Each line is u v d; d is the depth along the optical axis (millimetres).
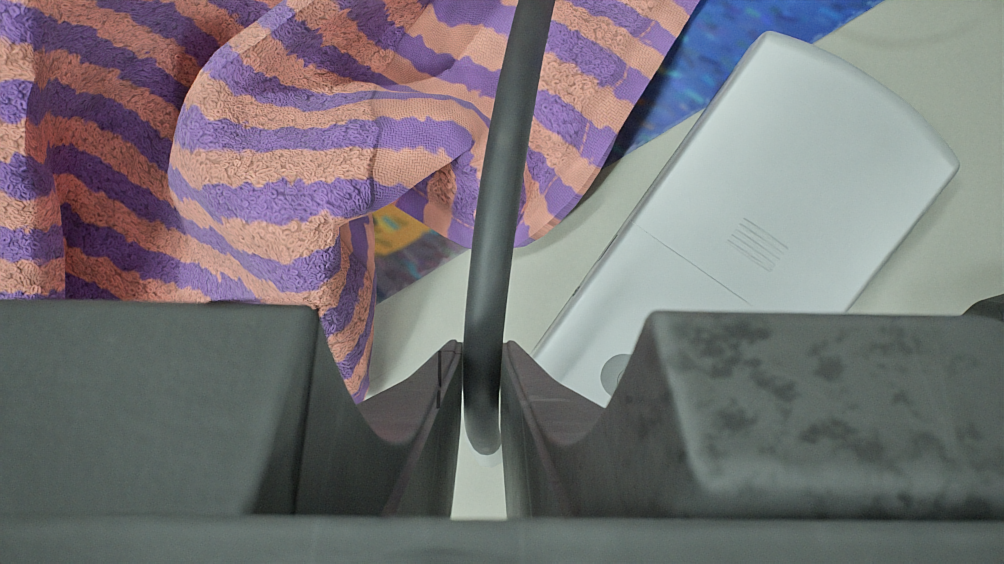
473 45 204
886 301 211
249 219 171
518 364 121
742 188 186
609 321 194
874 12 204
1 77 162
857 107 181
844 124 182
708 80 209
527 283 219
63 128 201
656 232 191
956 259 208
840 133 182
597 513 51
